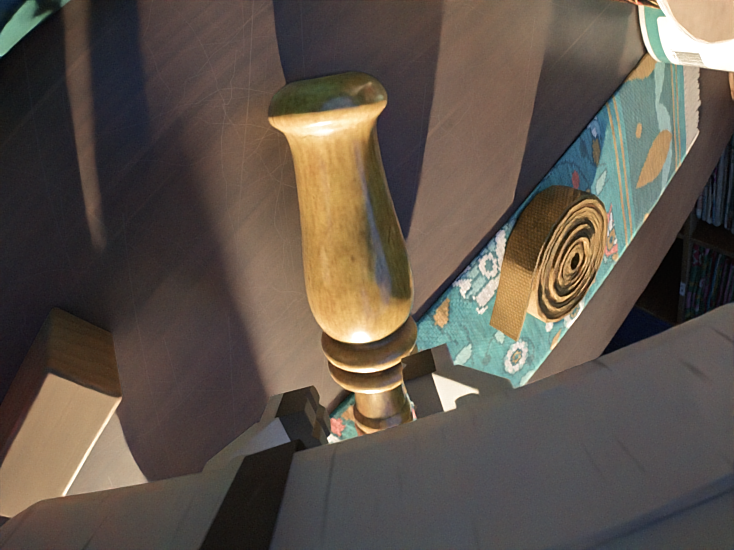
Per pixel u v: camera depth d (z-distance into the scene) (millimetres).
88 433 107
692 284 1150
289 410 120
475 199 212
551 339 316
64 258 120
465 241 220
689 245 1022
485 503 55
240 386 177
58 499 93
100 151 114
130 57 108
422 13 154
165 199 132
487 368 278
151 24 108
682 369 62
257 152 143
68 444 104
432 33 160
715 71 349
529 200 235
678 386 59
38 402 95
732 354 59
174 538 68
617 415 60
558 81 214
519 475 57
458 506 57
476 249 227
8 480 97
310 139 122
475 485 59
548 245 218
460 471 63
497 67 186
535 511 50
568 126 234
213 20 117
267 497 65
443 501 58
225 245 150
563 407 67
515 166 219
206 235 144
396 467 69
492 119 197
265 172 147
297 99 114
